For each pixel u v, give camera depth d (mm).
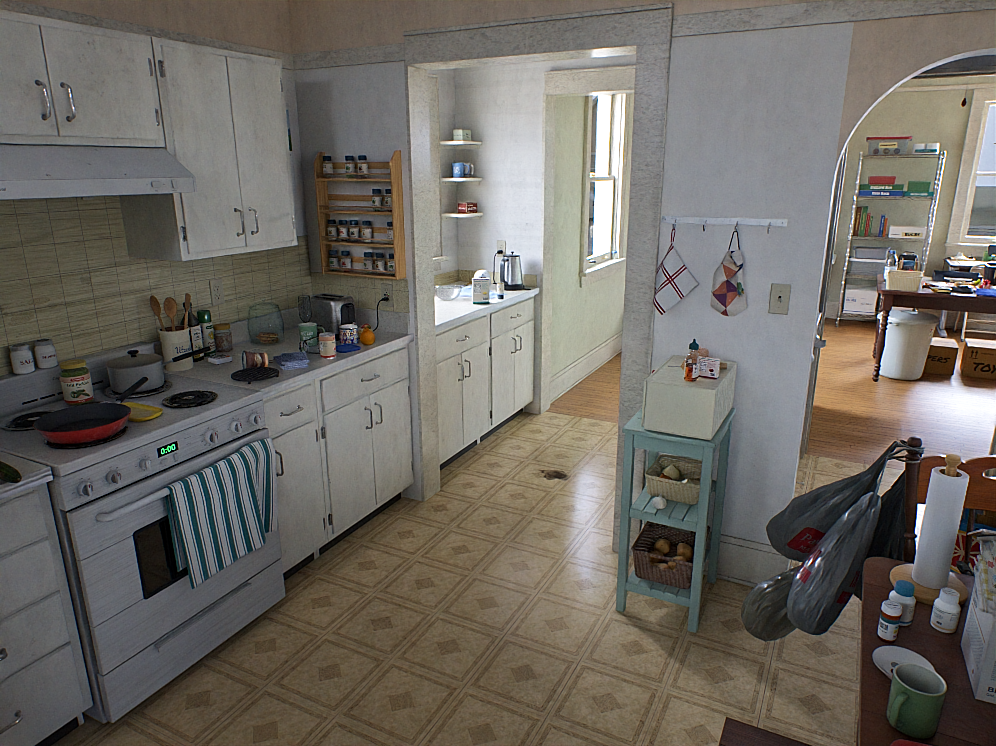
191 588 2359
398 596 2872
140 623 2196
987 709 1278
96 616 2057
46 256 2437
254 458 2461
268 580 2694
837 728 2188
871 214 7611
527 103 4424
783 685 2370
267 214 2899
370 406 3231
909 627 1506
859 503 1915
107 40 2213
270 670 2453
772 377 2692
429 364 3547
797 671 2435
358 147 3295
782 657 2505
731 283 2654
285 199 2978
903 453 4269
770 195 2529
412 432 3596
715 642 2585
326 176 3351
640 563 2713
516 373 4623
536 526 3425
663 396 2450
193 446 2307
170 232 2566
